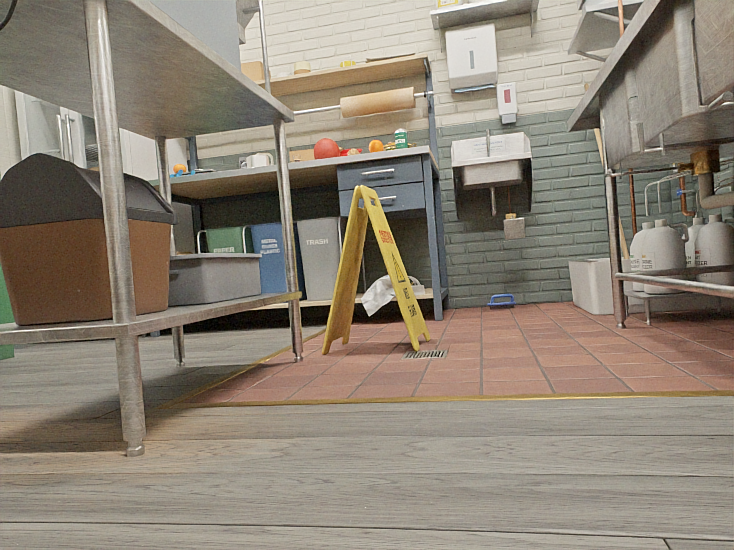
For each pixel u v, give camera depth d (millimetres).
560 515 647
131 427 992
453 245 3431
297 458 913
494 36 3206
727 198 1600
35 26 1097
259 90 1618
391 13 3466
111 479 890
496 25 3330
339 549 609
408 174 2809
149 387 1646
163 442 1069
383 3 3473
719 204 1666
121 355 989
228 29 1629
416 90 3447
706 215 2694
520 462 819
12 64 1270
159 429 1165
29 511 791
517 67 3312
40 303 1150
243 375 1711
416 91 3447
